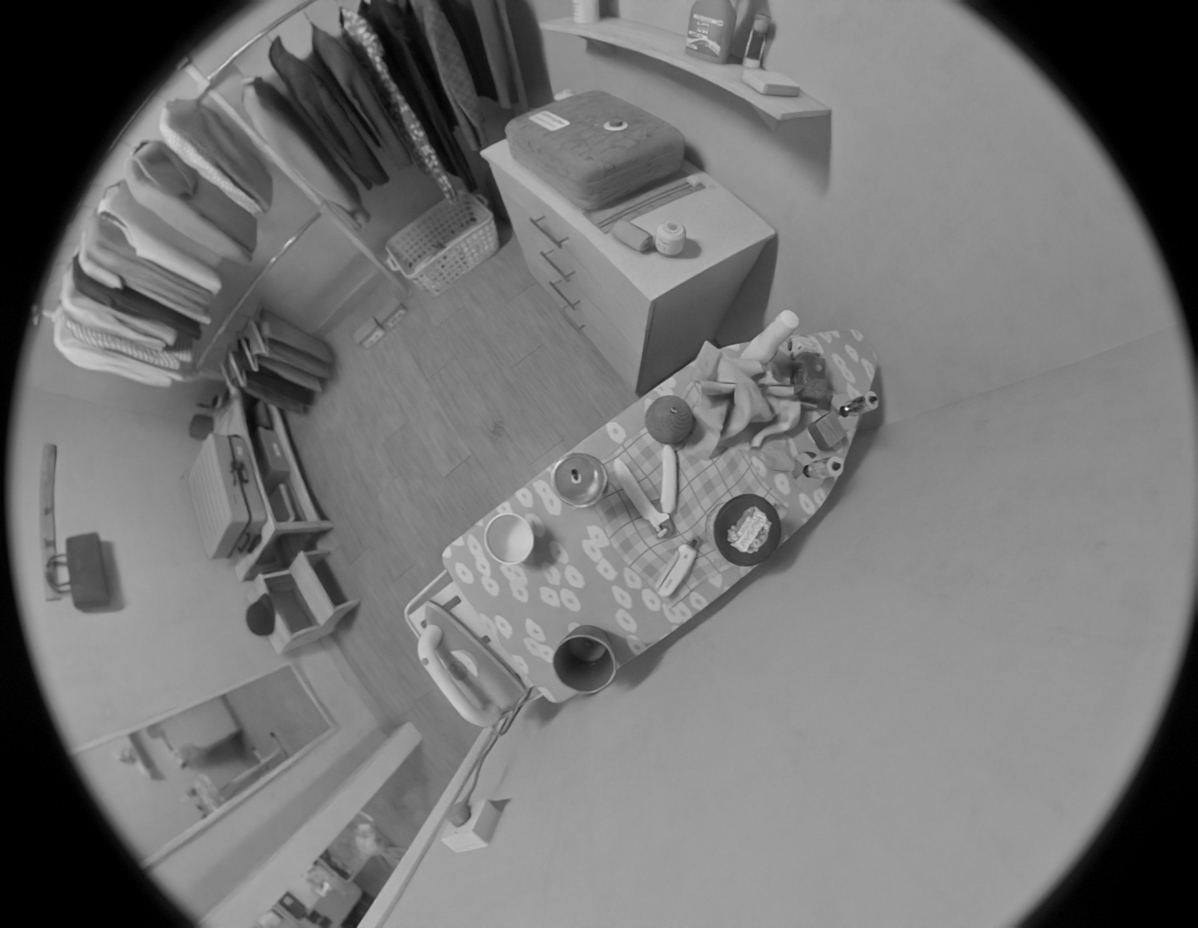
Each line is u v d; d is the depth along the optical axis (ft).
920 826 0.311
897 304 1.838
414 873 0.937
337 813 2.350
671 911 0.474
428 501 5.036
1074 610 0.311
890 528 1.492
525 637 2.044
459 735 4.825
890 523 1.527
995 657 0.498
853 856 0.368
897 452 2.107
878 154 1.075
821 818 0.538
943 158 0.726
